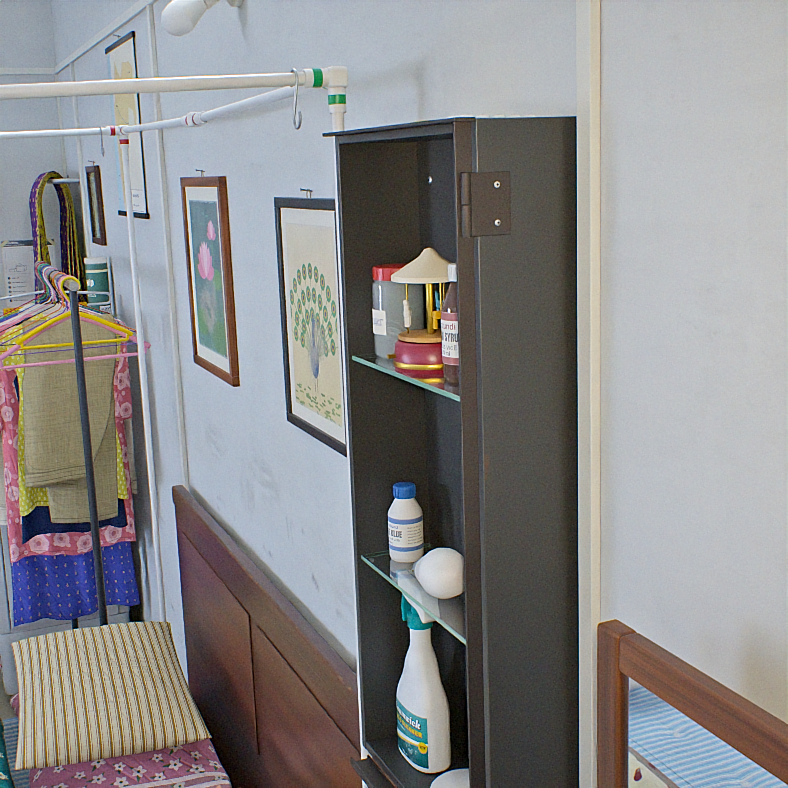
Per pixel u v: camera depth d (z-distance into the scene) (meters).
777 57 0.842
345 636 1.940
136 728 2.333
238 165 2.232
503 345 1.105
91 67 3.746
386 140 1.297
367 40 1.560
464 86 1.310
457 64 1.320
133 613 4.249
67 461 3.253
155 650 2.638
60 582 3.696
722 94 0.903
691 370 0.979
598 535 1.143
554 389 1.137
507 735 1.186
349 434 1.471
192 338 2.715
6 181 4.541
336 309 1.767
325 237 1.776
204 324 2.609
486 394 1.107
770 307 0.879
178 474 3.145
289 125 1.913
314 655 1.937
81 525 3.497
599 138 1.066
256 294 2.215
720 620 0.980
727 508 0.955
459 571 1.311
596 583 1.152
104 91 1.299
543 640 1.184
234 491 2.563
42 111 4.550
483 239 1.077
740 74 0.881
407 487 1.453
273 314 2.124
